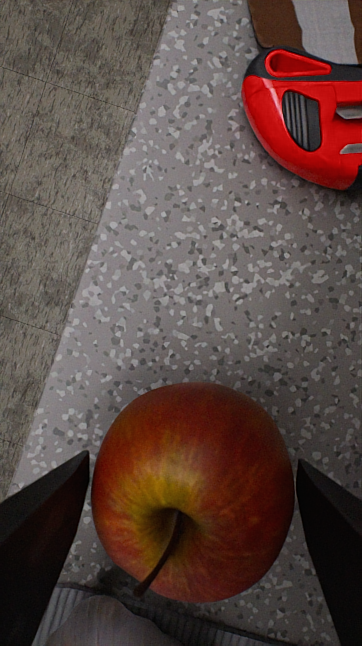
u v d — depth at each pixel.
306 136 0.142
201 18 0.159
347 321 0.160
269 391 0.160
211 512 0.098
